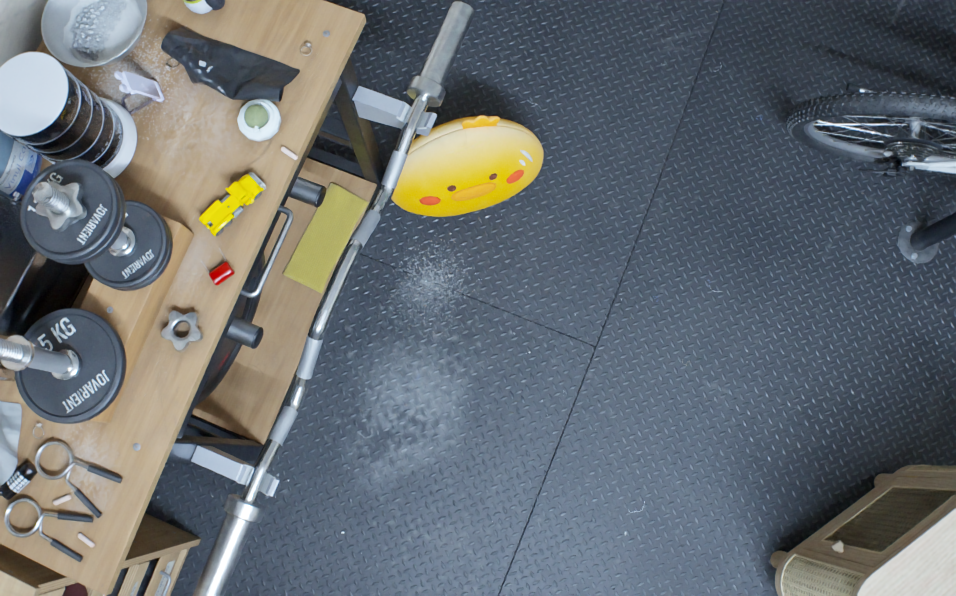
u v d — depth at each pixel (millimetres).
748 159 2260
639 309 2197
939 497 1669
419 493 2126
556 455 2139
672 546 2101
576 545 2103
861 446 2136
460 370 2175
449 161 1948
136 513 1281
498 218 2238
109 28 1405
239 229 1351
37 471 1273
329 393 2168
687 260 2217
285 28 1406
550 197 2246
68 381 1197
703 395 2160
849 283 2204
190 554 2105
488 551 2102
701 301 2199
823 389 2160
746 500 2117
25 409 1307
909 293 2199
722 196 2244
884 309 2192
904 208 2236
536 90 2294
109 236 1049
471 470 2135
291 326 2070
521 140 1995
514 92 2294
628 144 2268
